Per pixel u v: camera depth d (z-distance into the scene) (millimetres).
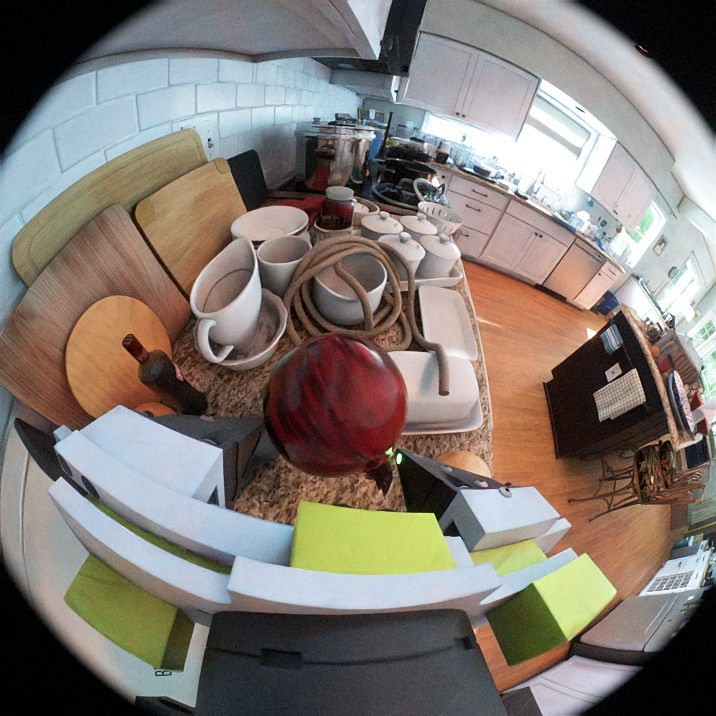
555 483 1141
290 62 327
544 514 58
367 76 609
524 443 1281
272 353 322
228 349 259
